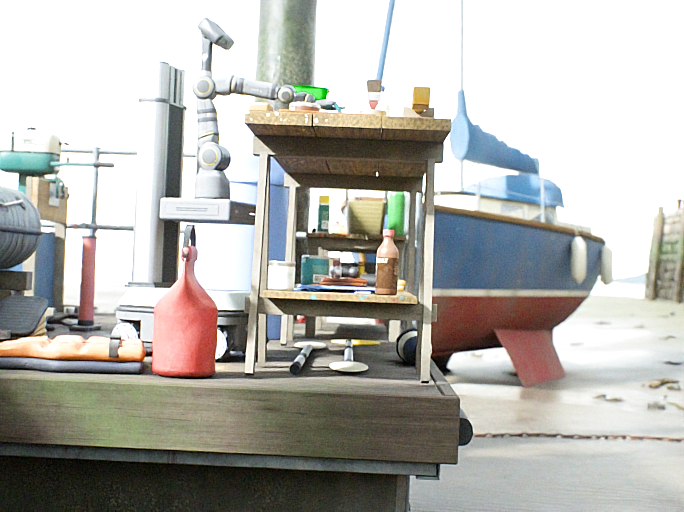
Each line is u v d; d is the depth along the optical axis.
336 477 3.413
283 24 7.322
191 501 3.426
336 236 5.429
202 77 4.107
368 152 3.553
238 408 3.132
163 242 4.119
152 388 3.139
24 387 3.150
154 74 4.087
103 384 3.144
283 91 4.084
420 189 4.905
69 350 3.308
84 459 3.193
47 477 3.440
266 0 7.382
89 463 3.436
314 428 3.125
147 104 4.078
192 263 3.360
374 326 6.900
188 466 3.427
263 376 3.473
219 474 3.424
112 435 3.141
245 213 4.127
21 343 3.387
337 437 3.123
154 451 3.185
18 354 3.353
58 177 6.787
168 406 3.138
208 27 4.233
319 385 3.274
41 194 6.527
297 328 6.311
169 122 4.127
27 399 3.150
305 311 3.429
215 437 3.133
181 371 3.282
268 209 3.656
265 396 3.130
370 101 3.878
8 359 3.341
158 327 3.317
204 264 5.164
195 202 4.030
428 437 3.115
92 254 5.327
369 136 3.473
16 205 4.652
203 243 5.174
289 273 3.366
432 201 3.487
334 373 3.665
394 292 3.378
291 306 3.430
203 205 4.019
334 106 4.129
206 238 5.162
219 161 4.066
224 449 3.132
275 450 3.127
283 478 3.418
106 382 3.145
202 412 3.134
